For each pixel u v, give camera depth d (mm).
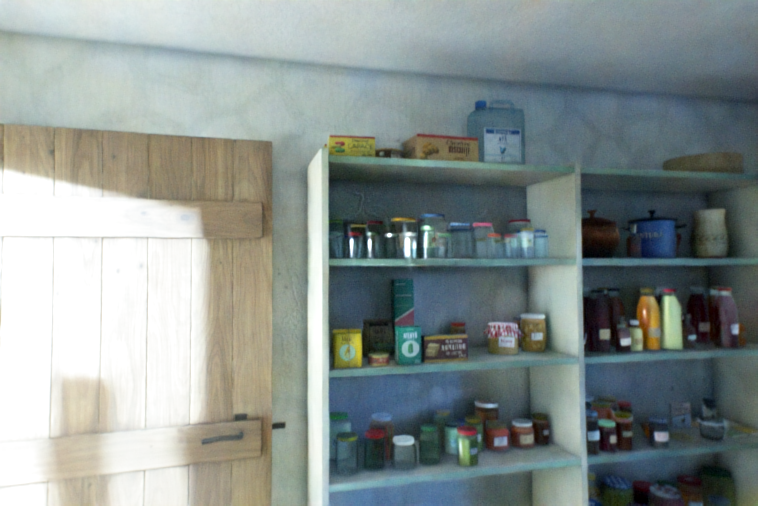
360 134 2005
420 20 1631
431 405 2044
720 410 2343
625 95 2317
